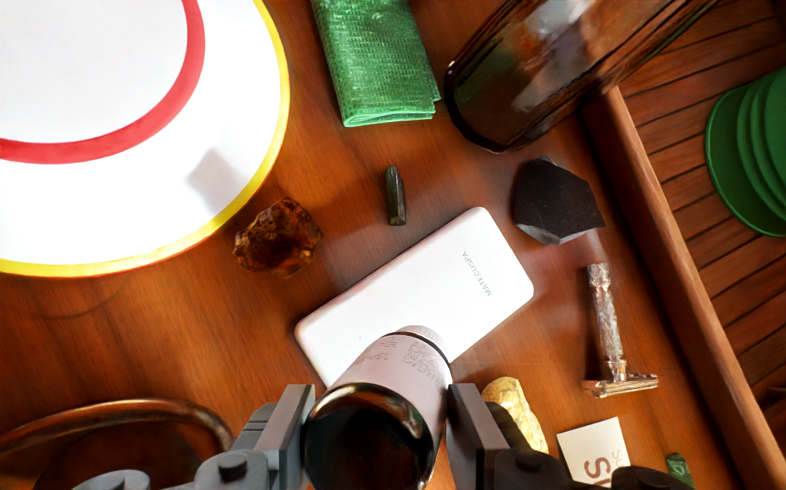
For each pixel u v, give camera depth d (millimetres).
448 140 302
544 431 293
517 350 295
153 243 229
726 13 1775
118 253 224
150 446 219
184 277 240
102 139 194
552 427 295
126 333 228
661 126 1588
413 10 308
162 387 229
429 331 157
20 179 192
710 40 1728
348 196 275
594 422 306
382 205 281
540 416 294
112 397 222
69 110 191
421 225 287
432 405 107
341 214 272
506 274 282
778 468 308
